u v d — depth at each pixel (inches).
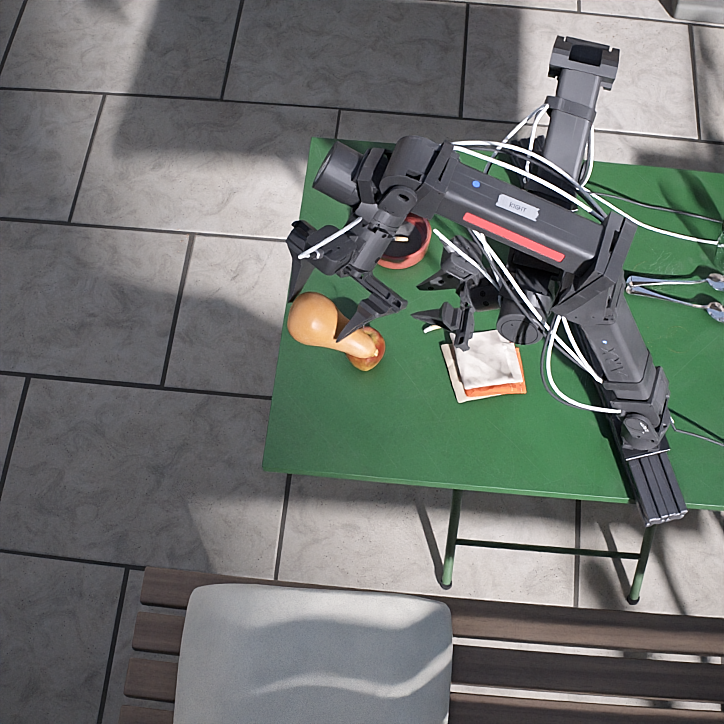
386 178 49.61
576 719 67.58
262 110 112.84
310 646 66.76
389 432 65.76
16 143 111.39
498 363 67.24
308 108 112.89
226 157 110.09
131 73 115.43
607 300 51.43
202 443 95.94
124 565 90.98
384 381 67.30
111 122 112.39
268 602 67.27
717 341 68.35
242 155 110.18
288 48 116.74
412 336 68.71
